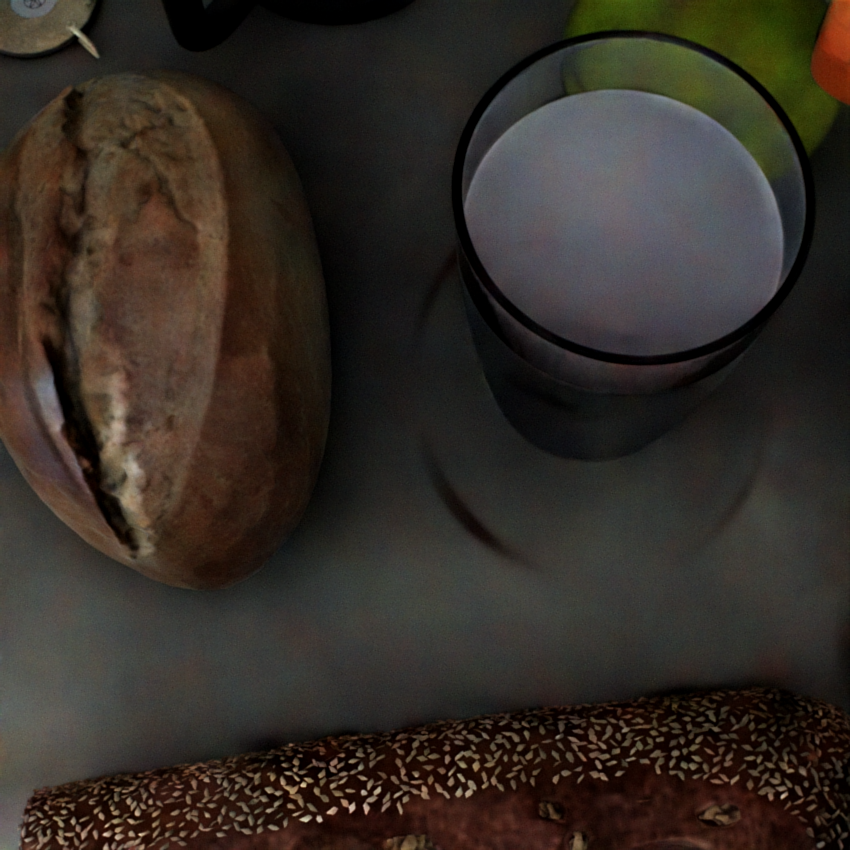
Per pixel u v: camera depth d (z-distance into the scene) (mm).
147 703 459
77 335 403
